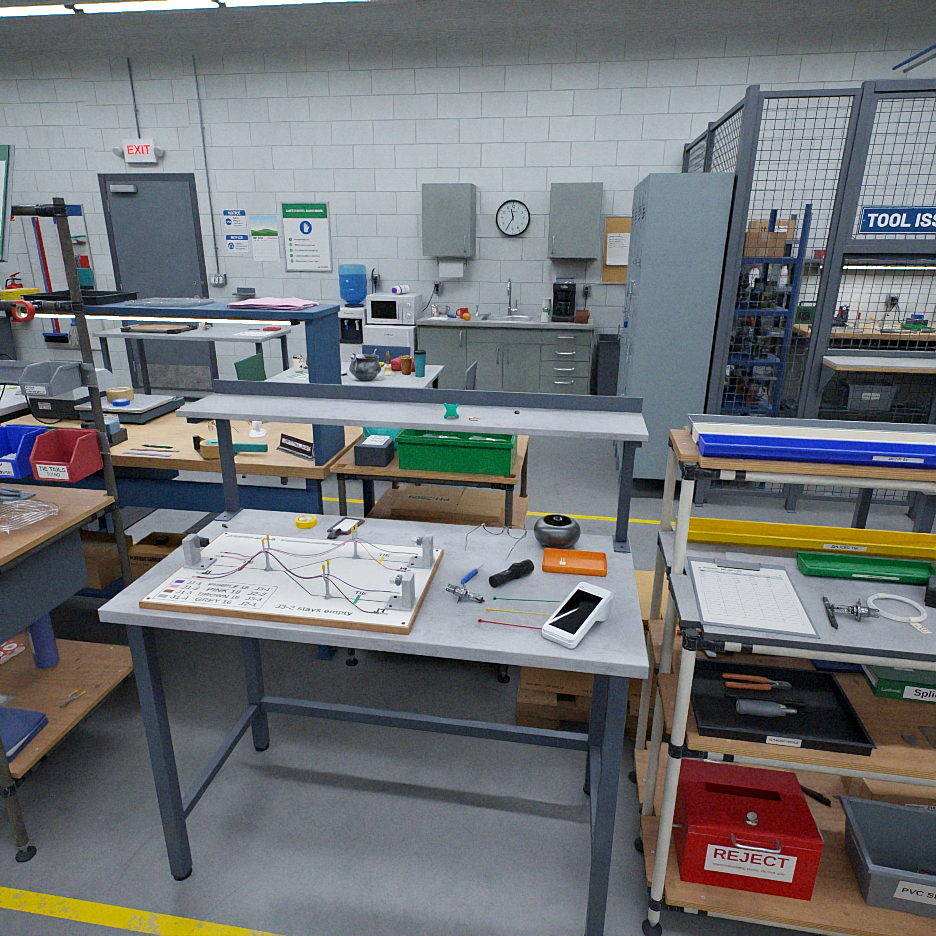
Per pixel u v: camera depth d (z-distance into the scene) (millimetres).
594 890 1569
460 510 2876
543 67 5799
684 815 1655
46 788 2095
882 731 1497
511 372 6128
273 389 1888
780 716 1534
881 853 1732
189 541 1620
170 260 6928
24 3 5285
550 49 5746
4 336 7315
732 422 1730
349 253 6597
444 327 6095
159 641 2846
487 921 1696
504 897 1757
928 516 2335
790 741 1444
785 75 5530
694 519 1817
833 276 3765
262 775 2146
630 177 5964
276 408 1760
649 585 2749
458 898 1754
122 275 7070
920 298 5898
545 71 5806
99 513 2055
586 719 2302
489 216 6268
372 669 2669
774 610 1440
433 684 2583
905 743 1463
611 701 1392
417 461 2371
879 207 3622
